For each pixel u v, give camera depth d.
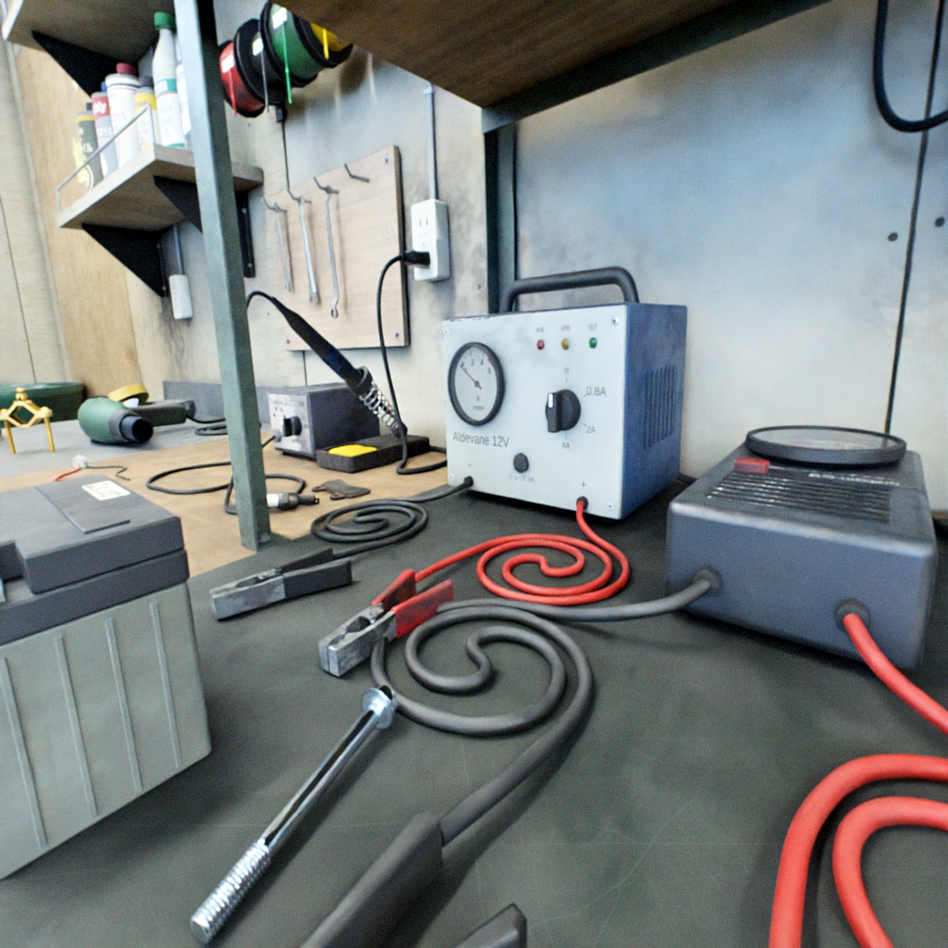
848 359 0.451
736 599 0.255
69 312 2.043
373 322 0.832
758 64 0.460
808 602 0.234
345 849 0.163
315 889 0.151
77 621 0.166
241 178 0.962
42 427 1.221
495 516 0.460
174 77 0.964
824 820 0.164
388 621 0.270
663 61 0.472
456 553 0.385
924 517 0.230
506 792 0.170
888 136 0.411
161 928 0.143
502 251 0.657
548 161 0.606
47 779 0.164
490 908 0.144
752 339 0.497
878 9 0.389
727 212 0.494
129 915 0.147
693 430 0.547
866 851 0.154
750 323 0.496
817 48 0.431
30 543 0.165
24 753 0.158
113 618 0.174
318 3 0.408
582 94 0.526
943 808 0.158
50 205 1.972
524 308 0.661
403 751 0.201
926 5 0.386
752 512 0.248
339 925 0.123
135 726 0.182
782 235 0.468
